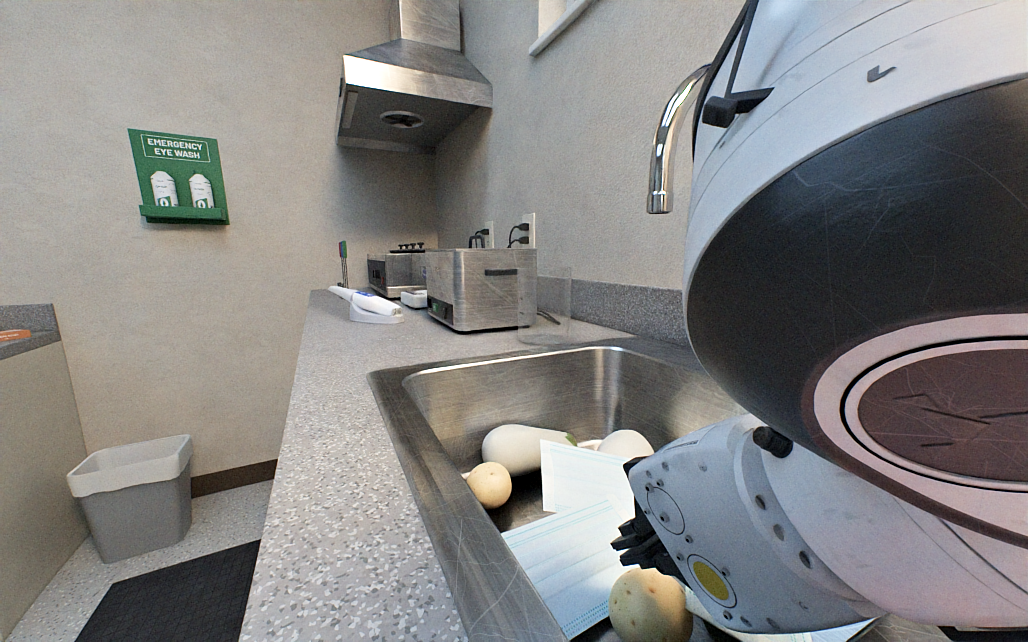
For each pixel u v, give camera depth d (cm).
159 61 148.3
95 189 146.2
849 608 16.7
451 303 80.0
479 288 78.5
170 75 150.1
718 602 22.5
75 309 148.9
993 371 6.0
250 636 17.6
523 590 19.3
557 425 66.0
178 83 151.3
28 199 139.8
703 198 10.0
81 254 147.3
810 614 18.1
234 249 166.6
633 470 26.4
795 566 16.5
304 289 180.7
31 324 143.6
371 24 176.0
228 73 157.1
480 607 18.2
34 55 135.4
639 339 73.0
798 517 15.1
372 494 27.3
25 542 124.9
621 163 79.5
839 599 16.8
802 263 6.8
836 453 8.2
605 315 85.5
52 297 145.9
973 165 5.4
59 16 136.5
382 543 22.7
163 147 151.6
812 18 10.7
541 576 36.1
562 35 93.6
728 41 15.5
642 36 72.1
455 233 177.5
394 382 50.1
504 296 81.1
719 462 20.0
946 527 11.6
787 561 16.7
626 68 76.2
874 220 6.1
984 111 5.5
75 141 142.4
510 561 21.0
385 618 18.2
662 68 68.7
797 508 15.1
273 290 175.2
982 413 6.5
